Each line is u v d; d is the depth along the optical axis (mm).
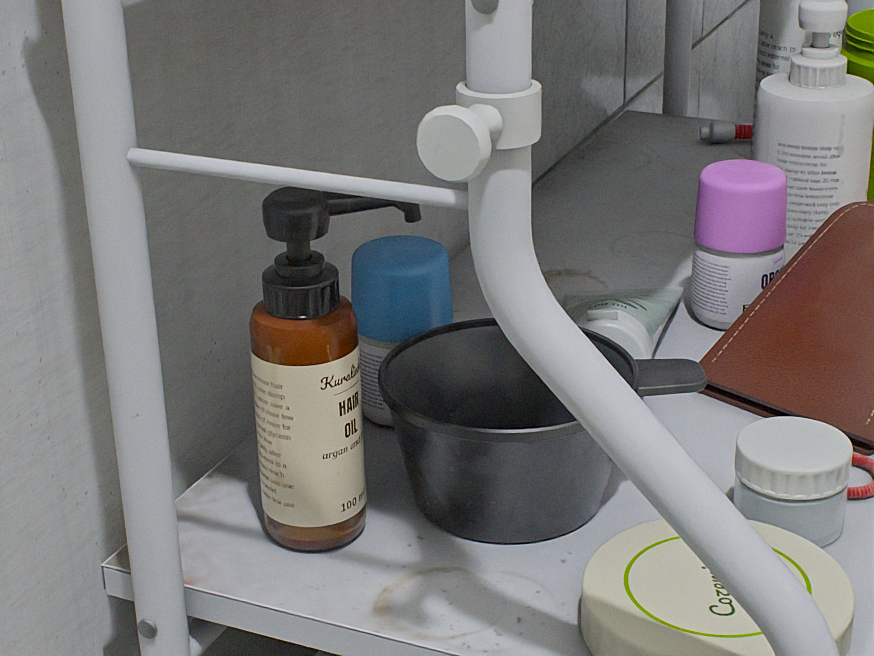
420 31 859
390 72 833
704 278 804
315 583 612
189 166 517
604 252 912
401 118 854
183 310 684
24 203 575
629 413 482
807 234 852
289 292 588
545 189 1011
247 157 713
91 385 630
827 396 705
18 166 569
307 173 501
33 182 578
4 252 569
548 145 1041
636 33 1178
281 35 724
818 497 613
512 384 694
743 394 728
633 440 481
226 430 733
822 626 487
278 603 600
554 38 1021
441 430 604
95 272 546
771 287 770
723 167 800
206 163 514
